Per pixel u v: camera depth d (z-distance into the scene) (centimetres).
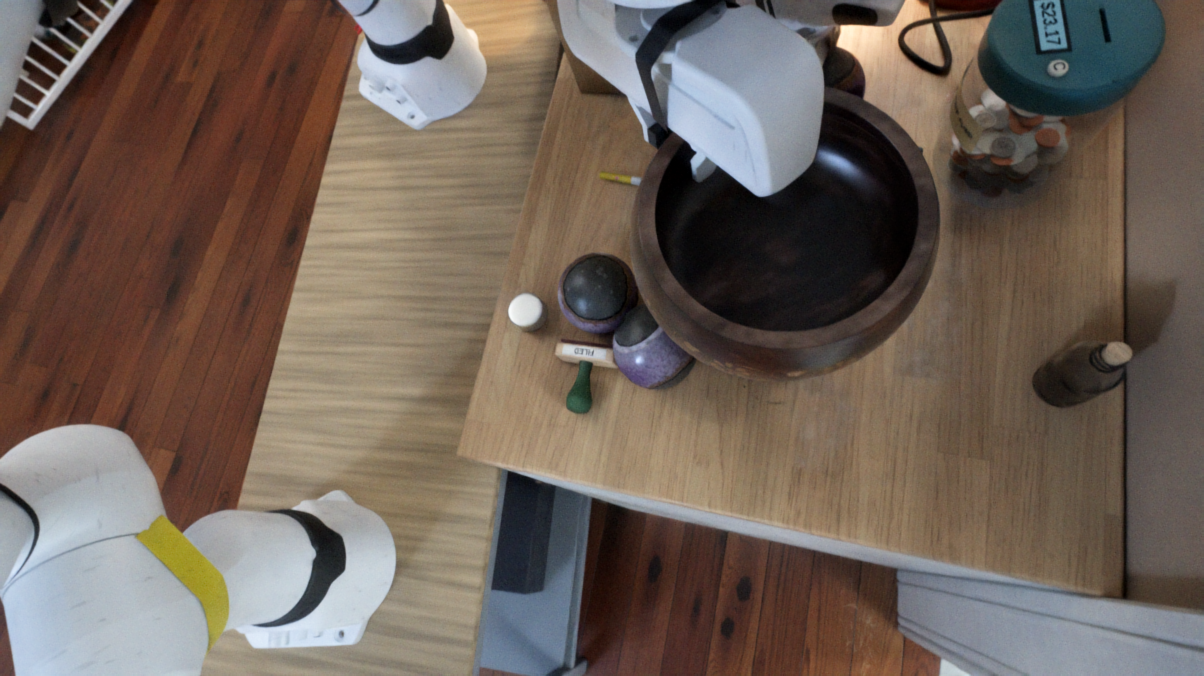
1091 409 52.5
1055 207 58.1
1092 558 49.5
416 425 84.7
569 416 63.7
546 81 96.9
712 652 122.1
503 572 111.7
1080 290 55.5
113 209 202.9
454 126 98.7
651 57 34.4
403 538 80.4
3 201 218.1
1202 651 37.0
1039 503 51.5
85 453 50.4
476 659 76.0
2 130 230.7
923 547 52.6
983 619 72.7
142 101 215.6
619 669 125.3
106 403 179.1
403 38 86.8
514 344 67.7
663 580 128.2
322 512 75.5
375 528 79.5
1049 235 57.5
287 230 181.7
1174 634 39.2
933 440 54.8
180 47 219.3
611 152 71.9
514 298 67.1
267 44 208.4
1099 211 57.0
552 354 66.2
